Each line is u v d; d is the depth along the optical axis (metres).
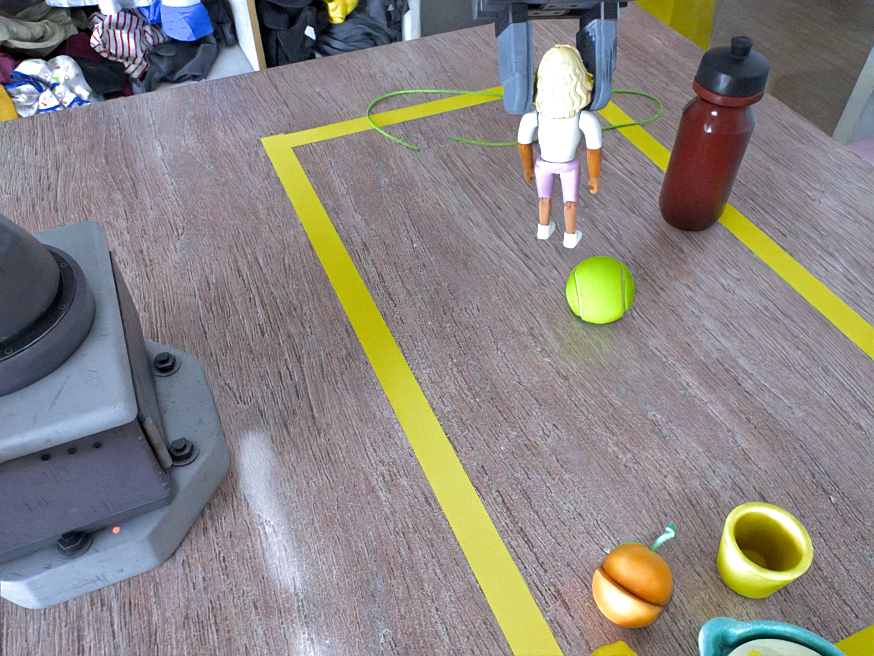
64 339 0.467
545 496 0.603
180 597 0.547
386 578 0.556
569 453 0.631
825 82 2.860
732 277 0.781
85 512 0.505
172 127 0.995
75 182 0.910
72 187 0.903
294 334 0.730
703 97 0.721
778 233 0.830
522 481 0.612
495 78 1.080
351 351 0.714
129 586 0.553
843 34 3.138
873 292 0.764
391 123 0.997
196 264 0.803
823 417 0.655
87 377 0.465
